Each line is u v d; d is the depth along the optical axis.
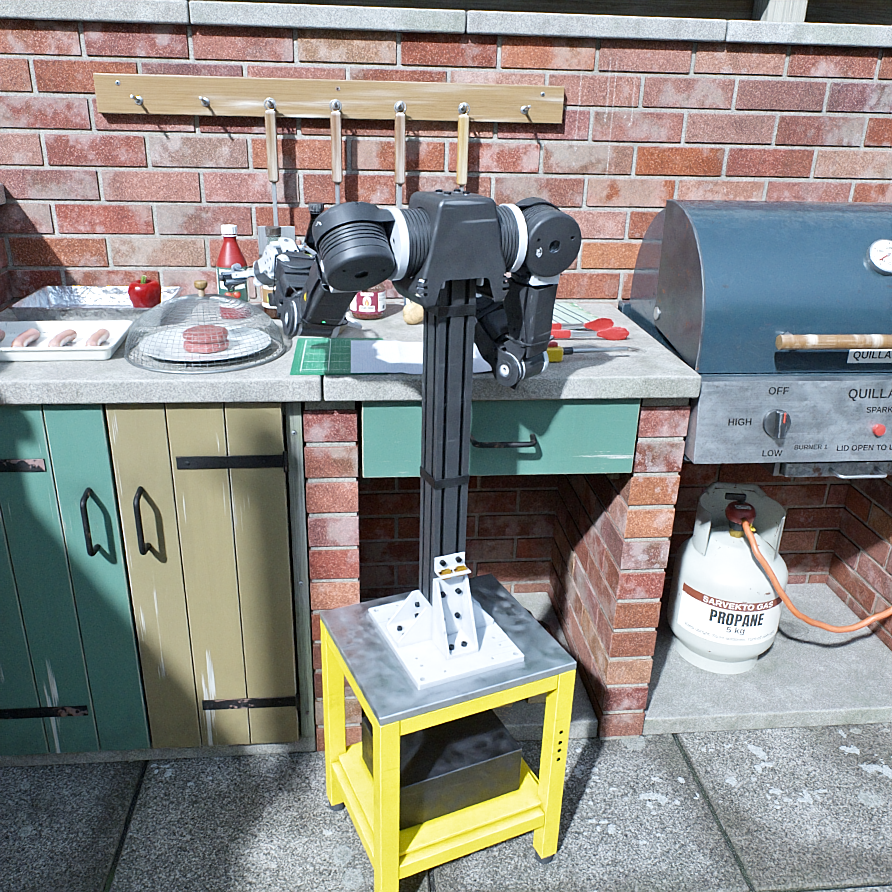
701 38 1.861
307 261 1.442
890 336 1.555
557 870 1.599
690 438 1.633
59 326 1.690
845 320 1.599
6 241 1.912
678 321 1.685
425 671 1.388
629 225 2.032
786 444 1.630
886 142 2.012
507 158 1.942
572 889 1.561
